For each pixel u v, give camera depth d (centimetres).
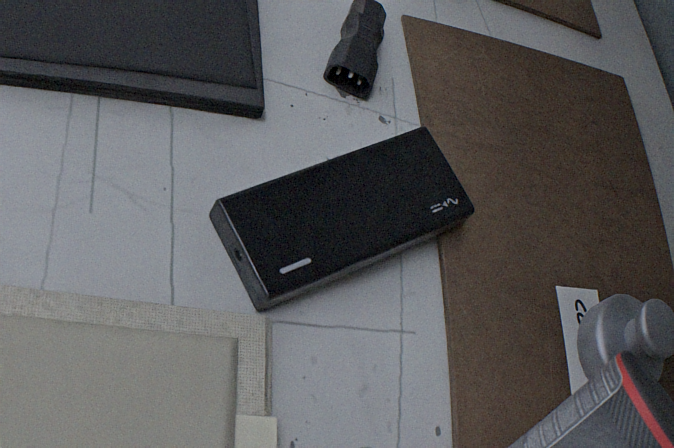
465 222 40.8
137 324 36.7
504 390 37.1
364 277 39.5
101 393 35.1
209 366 36.0
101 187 40.3
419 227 38.1
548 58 46.9
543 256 40.5
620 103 46.2
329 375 37.3
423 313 39.0
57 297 36.9
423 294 39.4
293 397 36.7
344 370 37.4
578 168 43.3
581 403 28.4
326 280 37.9
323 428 36.2
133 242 39.3
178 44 42.4
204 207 40.4
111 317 36.7
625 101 46.3
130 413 34.9
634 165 44.1
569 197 42.3
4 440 34.0
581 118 45.1
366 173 39.2
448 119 43.6
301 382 37.0
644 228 42.1
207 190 40.8
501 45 46.7
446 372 37.8
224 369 36.0
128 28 42.5
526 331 38.5
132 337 36.3
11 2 42.6
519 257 40.3
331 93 44.1
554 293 39.6
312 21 46.2
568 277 40.1
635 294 40.1
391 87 44.7
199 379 35.7
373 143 42.9
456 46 46.1
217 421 35.0
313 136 42.7
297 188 38.6
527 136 43.8
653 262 41.2
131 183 40.6
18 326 36.1
